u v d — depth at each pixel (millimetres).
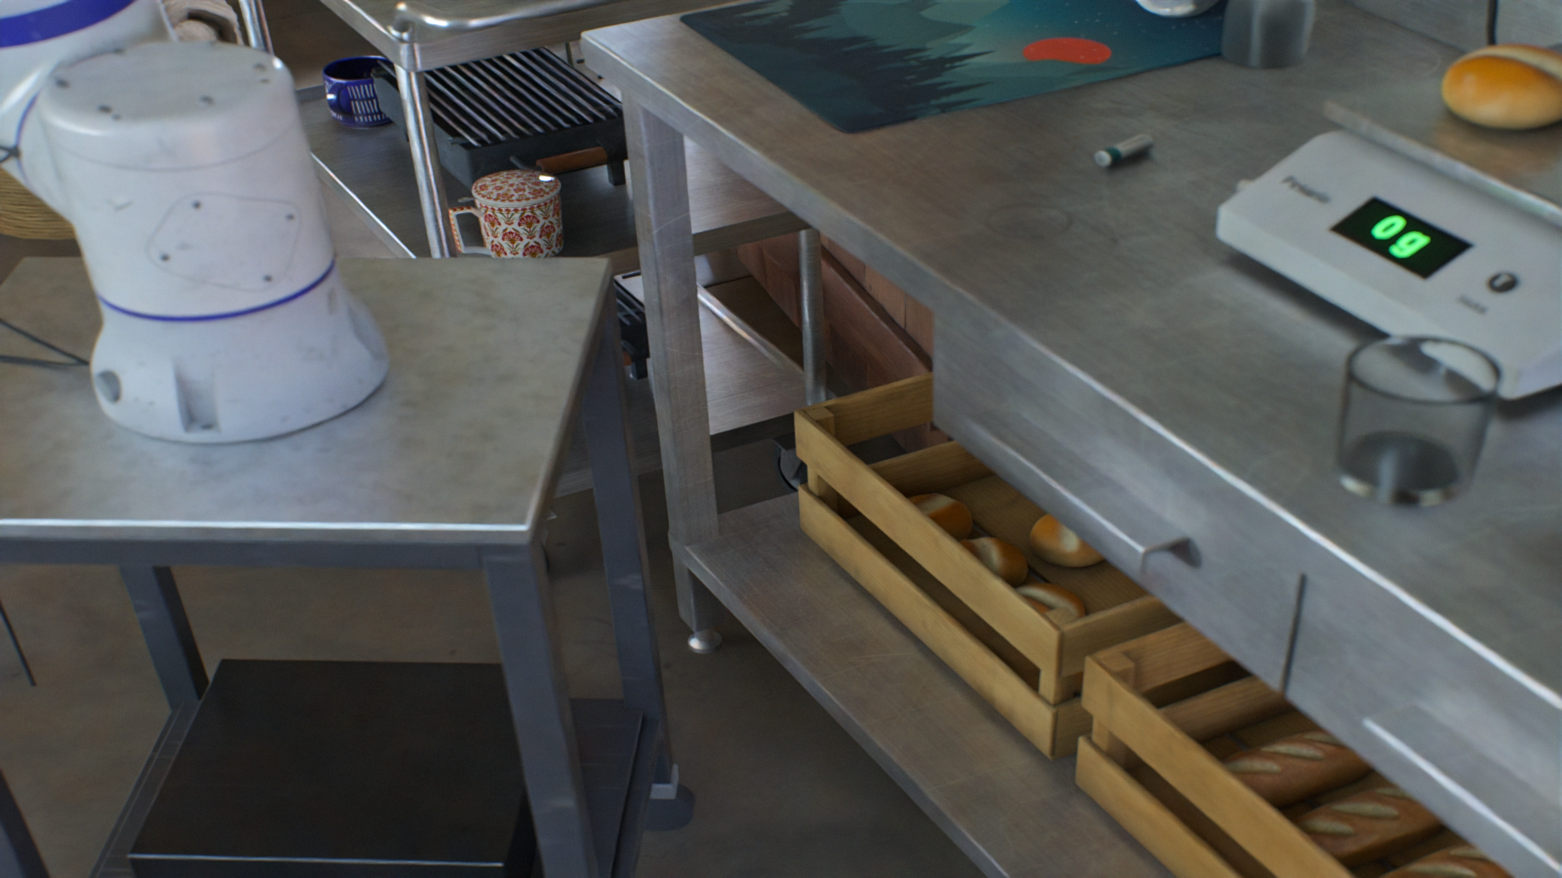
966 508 2205
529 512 1345
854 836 2094
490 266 1646
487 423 1442
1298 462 1210
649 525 2582
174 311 1377
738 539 2240
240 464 1407
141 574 1893
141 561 1377
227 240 1347
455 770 1776
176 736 1965
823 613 2122
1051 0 1864
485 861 1679
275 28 4117
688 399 2102
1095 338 1343
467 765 1781
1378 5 1800
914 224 1494
